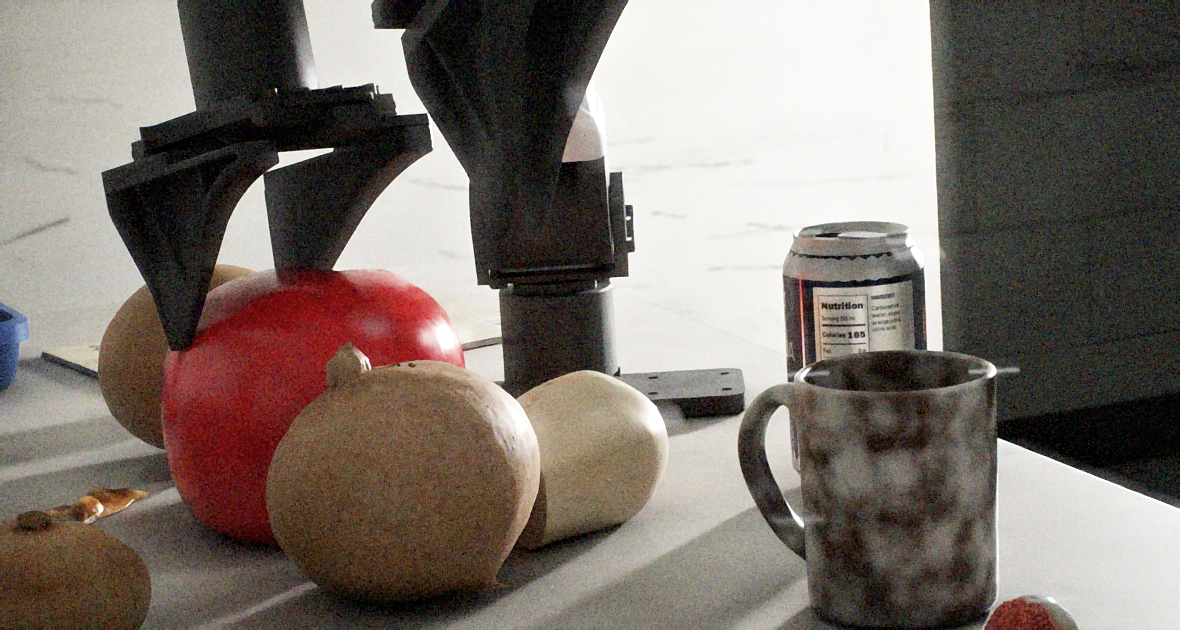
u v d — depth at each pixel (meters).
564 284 1.349
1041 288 3.969
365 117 1.123
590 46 0.924
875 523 0.961
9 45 1.947
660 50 2.143
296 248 1.191
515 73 0.916
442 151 2.087
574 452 1.109
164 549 1.158
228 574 1.111
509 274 1.353
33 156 1.967
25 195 1.970
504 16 0.901
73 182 1.982
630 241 1.339
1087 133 3.955
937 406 0.950
